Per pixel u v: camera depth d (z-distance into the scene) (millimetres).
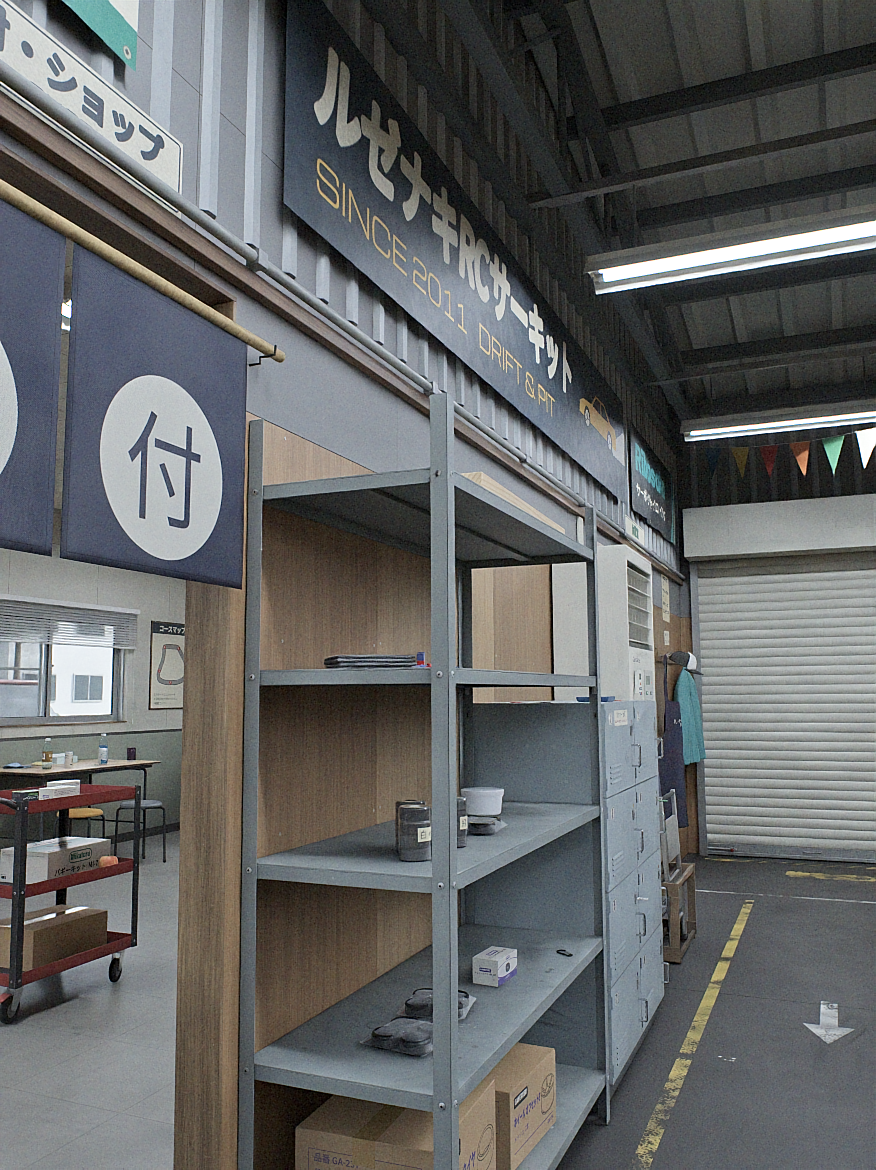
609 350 5159
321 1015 2059
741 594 7145
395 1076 1726
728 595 7179
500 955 2307
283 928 1971
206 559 1717
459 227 3036
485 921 2923
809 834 6778
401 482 1793
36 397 1361
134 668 8065
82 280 1458
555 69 4209
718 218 5122
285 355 2092
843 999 3700
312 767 2112
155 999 3759
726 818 7014
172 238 1714
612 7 3896
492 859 1888
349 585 2318
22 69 1394
